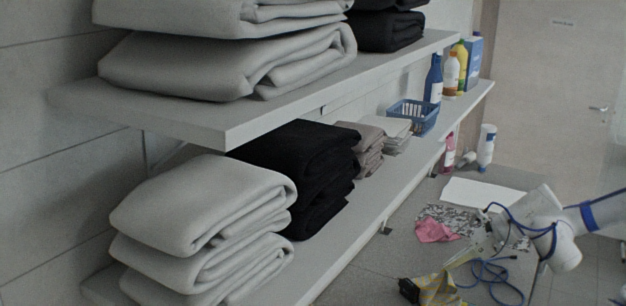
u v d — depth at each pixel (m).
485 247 1.449
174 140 0.857
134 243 0.670
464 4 2.541
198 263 0.629
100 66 0.622
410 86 1.982
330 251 0.843
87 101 0.577
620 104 3.435
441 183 2.432
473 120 3.982
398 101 1.747
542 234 1.386
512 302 1.569
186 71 0.565
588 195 3.604
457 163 2.583
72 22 0.629
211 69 0.551
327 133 0.926
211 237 0.644
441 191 2.347
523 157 3.781
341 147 0.921
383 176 1.142
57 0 0.602
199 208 0.638
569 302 2.976
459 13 2.480
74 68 0.649
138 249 0.661
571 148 3.573
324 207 0.923
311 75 0.680
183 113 0.528
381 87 1.693
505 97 3.717
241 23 0.529
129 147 0.768
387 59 0.852
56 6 0.603
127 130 0.758
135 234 0.637
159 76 0.575
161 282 0.636
